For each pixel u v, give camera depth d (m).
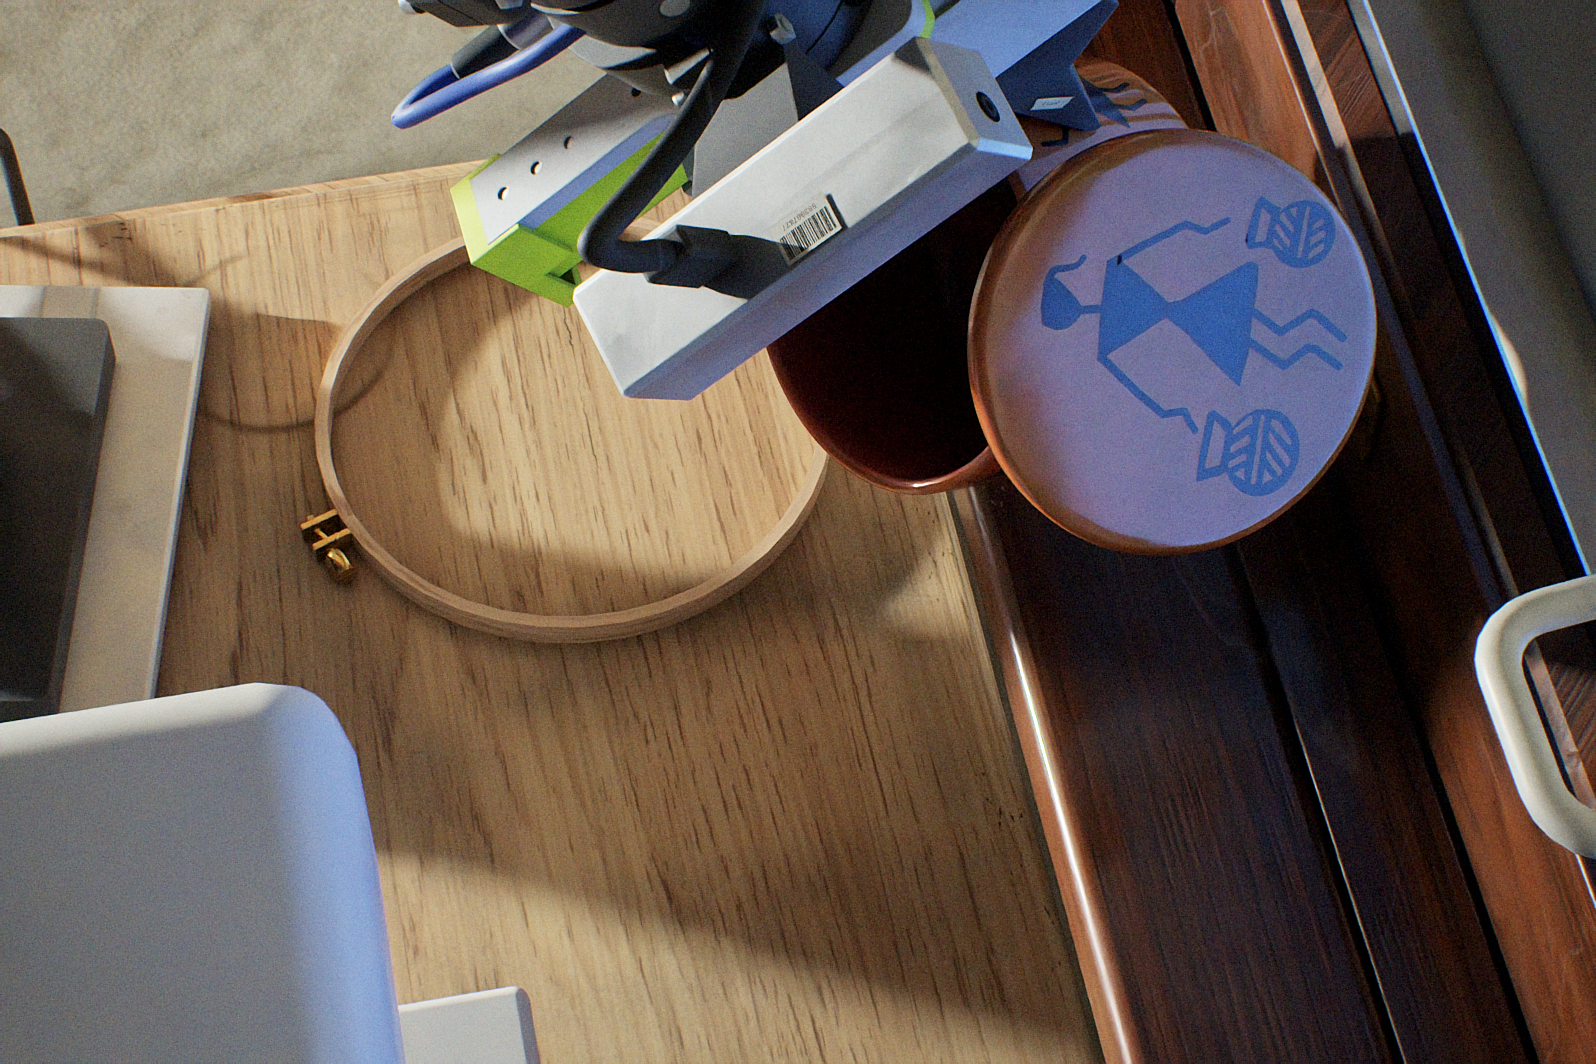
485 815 1.019
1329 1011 0.790
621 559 1.071
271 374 1.112
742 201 0.653
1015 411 0.758
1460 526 0.782
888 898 1.004
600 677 1.047
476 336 1.121
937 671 1.048
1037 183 0.751
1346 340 0.774
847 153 0.641
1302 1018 0.789
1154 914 0.804
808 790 1.024
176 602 1.062
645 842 1.014
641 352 0.664
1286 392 0.773
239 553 1.072
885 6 0.697
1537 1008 0.778
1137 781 0.824
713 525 1.079
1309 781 0.827
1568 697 0.750
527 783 1.025
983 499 0.871
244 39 1.534
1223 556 0.861
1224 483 0.775
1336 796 0.822
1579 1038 0.751
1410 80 0.674
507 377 1.111
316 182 1.620
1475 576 0.775
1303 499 0.871
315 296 1.130
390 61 1.563
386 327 1.123
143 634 1.041
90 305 1.112
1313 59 0.859
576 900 1.003
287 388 1.108
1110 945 0.799
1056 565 0.859
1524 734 0.587
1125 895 0.806
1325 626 0.849
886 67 0.637
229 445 1.096
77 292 1.115
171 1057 0.656
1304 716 0.834
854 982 0.988
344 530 1.067
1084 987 1.179
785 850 1.013
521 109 1.606
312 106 1.578
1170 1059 0.783
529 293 1.131
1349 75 0.851
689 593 1.053
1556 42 0.615
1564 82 0.614
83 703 1.027
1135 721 0.833
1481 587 0.773
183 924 0.672
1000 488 0.872
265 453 1.094
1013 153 0.642
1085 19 0.728
